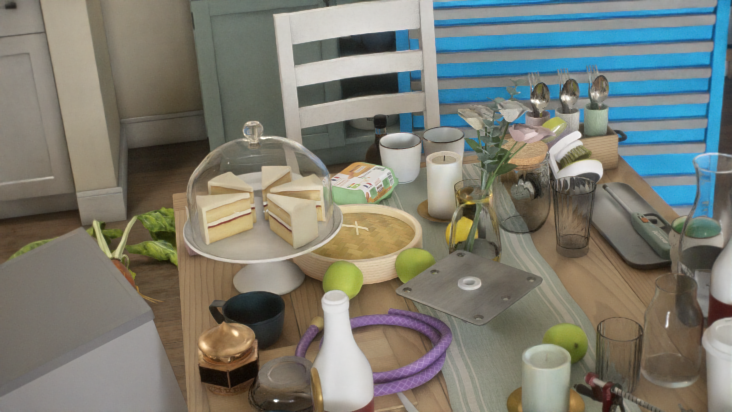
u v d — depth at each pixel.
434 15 3.132
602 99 2.338
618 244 2.077
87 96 3.808
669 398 1.660
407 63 2.943
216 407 1.697
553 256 2.060
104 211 3.977
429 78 2.959
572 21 3.131
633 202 2.226
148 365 2.198
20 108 3.841
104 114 3.846
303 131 4.211
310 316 1.922
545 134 1.922
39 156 3.924
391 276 2.011
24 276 2.362
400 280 2.014
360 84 4.643
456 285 1.853
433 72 2.956
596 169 2.230
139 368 2.190
